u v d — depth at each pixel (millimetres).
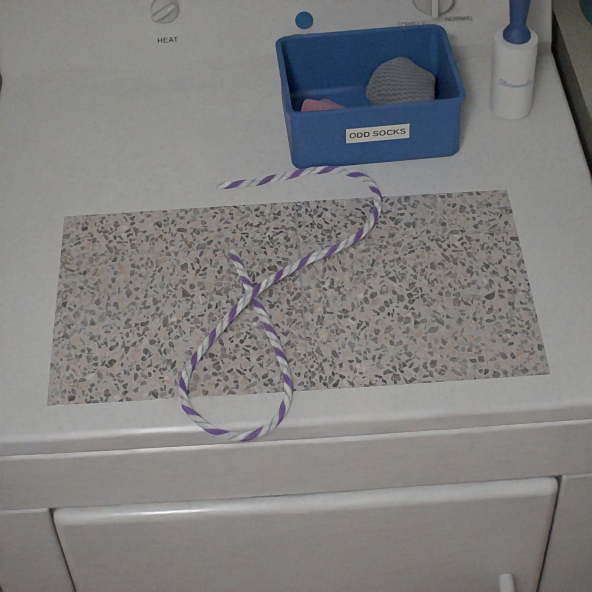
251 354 1318
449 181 1484
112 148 1540
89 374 1306
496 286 1371
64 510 1346
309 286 1379
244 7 1593
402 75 1541
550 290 1366
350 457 1304
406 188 1478
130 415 1272
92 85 1623
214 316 1354
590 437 1305
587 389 1276
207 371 1305
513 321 1337
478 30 1616
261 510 1345
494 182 1481
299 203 1464
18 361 1322
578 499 1384
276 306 1361
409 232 1428
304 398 1280
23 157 1535
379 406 1270
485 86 1599
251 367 1307
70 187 1496
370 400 1276
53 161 1528
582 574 1497
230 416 1268
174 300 1371
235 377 1299
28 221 1461
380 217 1446
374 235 1427
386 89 1538
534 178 1483
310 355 1315
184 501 1351
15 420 1271
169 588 1442
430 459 1315
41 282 1396
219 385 1292
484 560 1437
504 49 1485
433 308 1353
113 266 1407
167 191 1486
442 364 1302
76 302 1373
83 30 1596
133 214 1461
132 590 1441
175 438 1267
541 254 1402
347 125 1459
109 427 1262
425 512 1361
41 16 1586
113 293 1380
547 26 1617
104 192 1489
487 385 1283
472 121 1554
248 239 1428
